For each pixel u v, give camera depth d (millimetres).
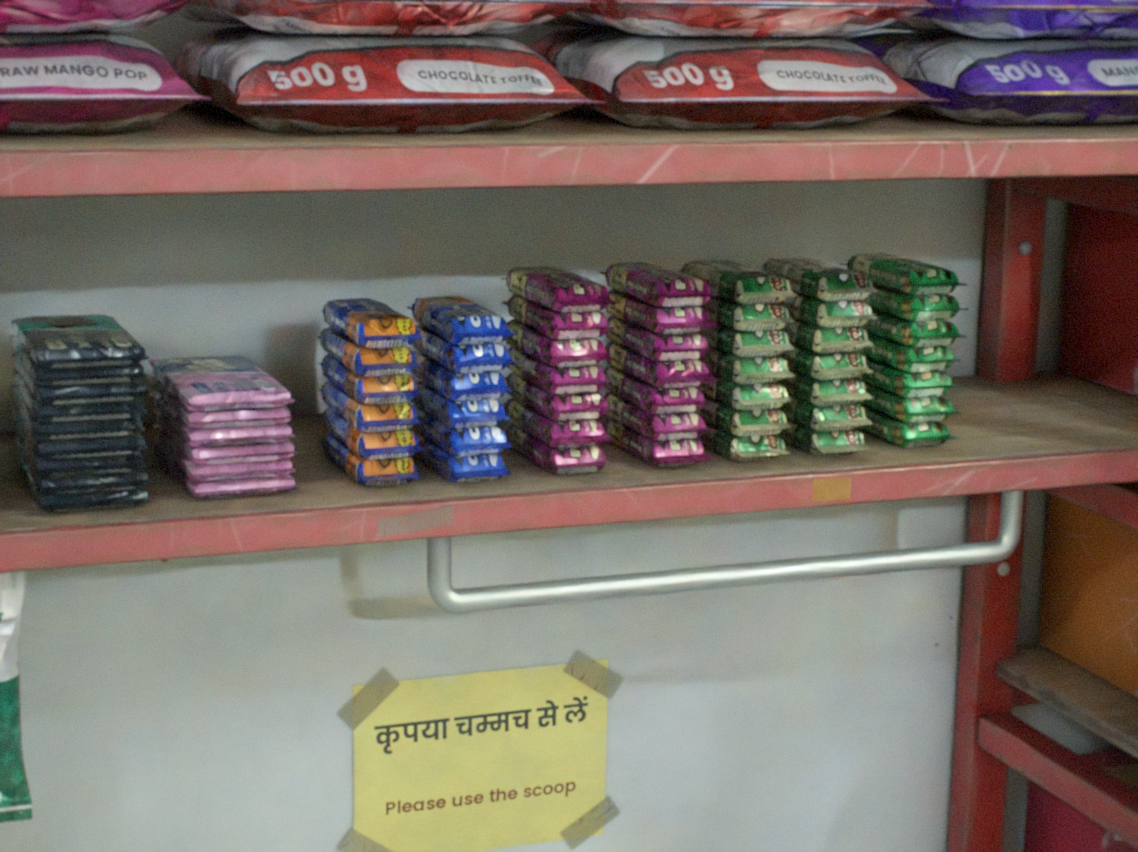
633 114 1249
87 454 1260
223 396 1290
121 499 1271
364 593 1595
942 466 1431
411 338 1307
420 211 1548
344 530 1287
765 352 1409
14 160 1060
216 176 1097
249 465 1304
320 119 1171
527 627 1650
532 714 1666
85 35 1146
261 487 1306
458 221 1560
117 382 1259
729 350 1413
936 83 1344
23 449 1332
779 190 1648
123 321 1488
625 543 1665
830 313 1415
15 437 1377
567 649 1666
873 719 1783
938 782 1821
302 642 1586
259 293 1518
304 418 1530
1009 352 1714
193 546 1255
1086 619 1743
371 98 1164
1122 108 1347
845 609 1750
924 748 1808
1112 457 1478
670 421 1394
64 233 1461
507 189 1569
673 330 1382
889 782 1802
